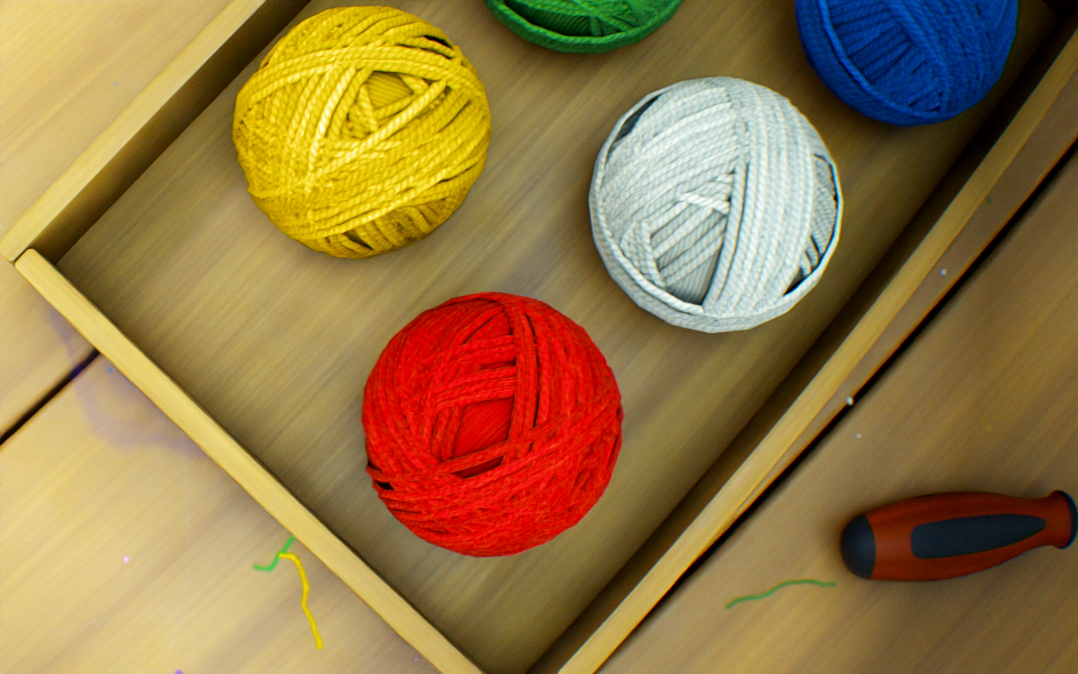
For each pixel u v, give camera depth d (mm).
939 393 403
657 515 399
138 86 440
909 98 368
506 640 396
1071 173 411
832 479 402
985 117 410
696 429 402
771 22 421
